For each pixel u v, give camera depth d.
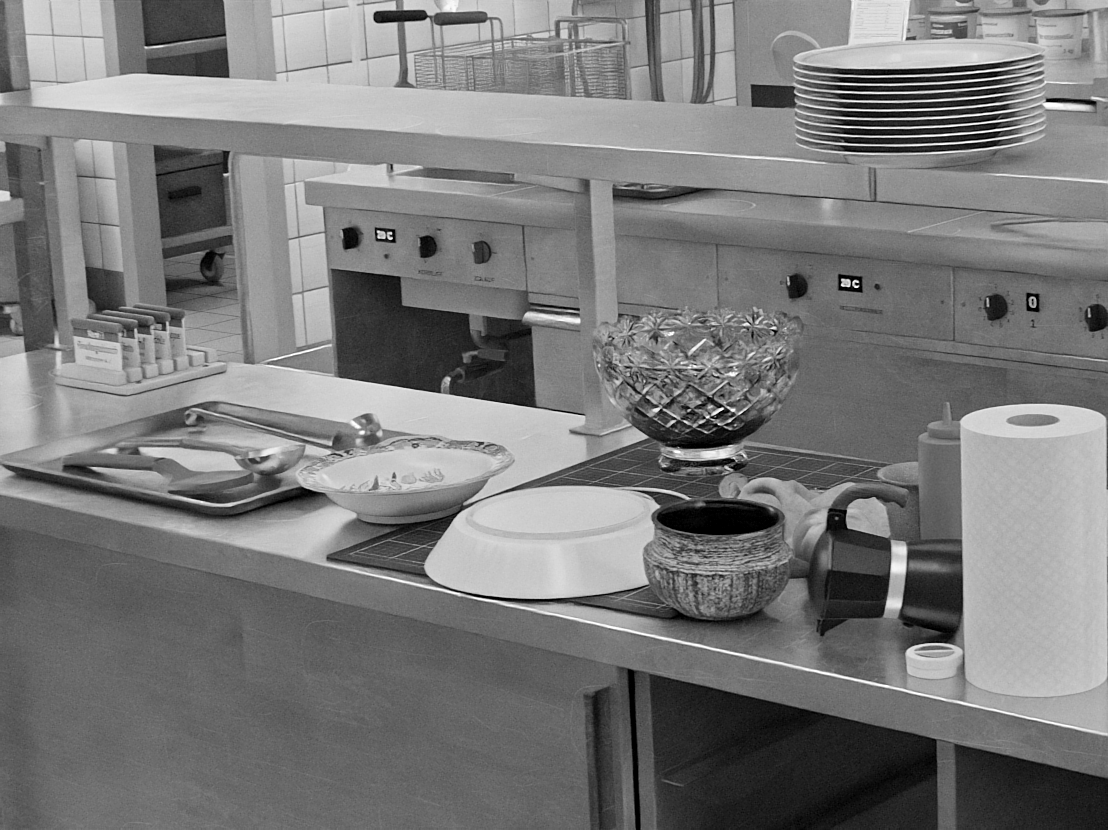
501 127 3.372
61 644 3.371
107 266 9.215
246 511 3.170
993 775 2.549
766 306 4.775
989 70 2.815
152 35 9.237
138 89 3.997
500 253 5.171
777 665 2.552
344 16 7.799
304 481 3.083
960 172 2.851
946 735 2.438
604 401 3.447
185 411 3.619
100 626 3.311
